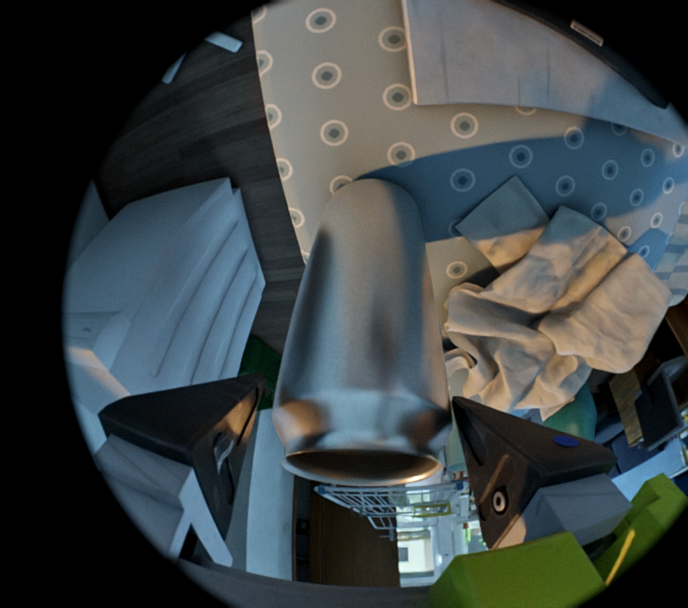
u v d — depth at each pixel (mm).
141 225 695
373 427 80
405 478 113
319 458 118
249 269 1179
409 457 123
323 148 167
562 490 51
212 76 632
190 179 924
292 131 156
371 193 163
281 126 152
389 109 151
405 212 162
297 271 1343
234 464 63
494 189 195
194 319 760
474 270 250
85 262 572
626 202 194
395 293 112
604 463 55
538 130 159
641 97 112
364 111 151
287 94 136
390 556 2568
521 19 91
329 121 154
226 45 538
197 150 840
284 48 112
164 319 607
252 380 88
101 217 814
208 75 624
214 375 873
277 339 1703
